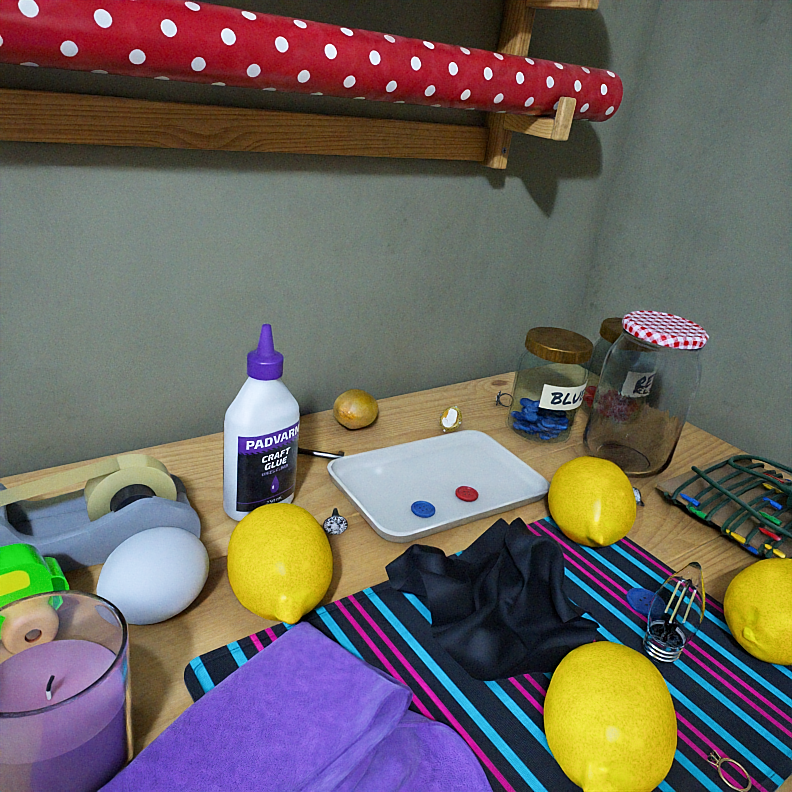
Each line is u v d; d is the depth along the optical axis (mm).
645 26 834
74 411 623
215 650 457
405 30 651
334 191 681
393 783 370
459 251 816
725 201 808
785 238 761
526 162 817
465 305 862
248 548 466
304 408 781
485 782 388
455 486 671
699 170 827
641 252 910
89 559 511
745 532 634
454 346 883
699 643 521
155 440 686
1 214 522
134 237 587
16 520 517
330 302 738
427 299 819
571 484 591
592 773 364
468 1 677
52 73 503
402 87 566
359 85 545
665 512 685
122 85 532
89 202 555
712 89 799
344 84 537
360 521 608
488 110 646
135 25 434
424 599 525
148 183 575
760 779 423
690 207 844
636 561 602
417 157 705
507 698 452
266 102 603
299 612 452
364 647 475
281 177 642
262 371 535
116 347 620
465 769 396
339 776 365
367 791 363
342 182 682
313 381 772
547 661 453
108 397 637
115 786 352
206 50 464
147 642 460
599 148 881
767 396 806
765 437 816
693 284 857
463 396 867
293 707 409
